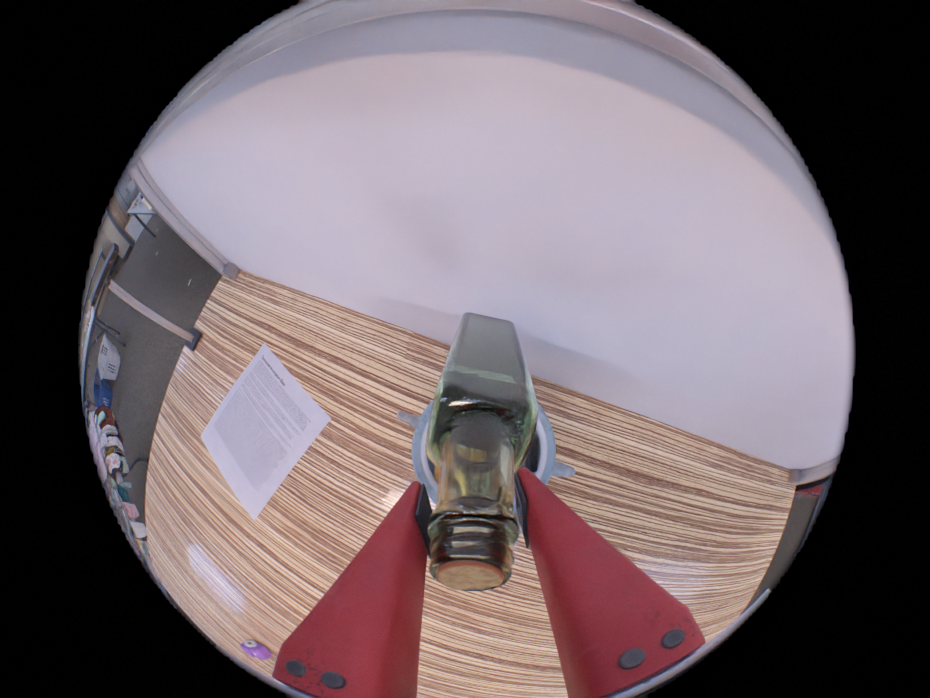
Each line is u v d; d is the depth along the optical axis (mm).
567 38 80
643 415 530
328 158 217
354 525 483
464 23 86
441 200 231
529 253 254
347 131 183
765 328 180
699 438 504
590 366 424
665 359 313
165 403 574
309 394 573
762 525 400
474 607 423
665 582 404
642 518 462
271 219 362
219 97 137
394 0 54
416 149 186
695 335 246
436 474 371
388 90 141
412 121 162
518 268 282
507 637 394
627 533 454
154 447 527
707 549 414
